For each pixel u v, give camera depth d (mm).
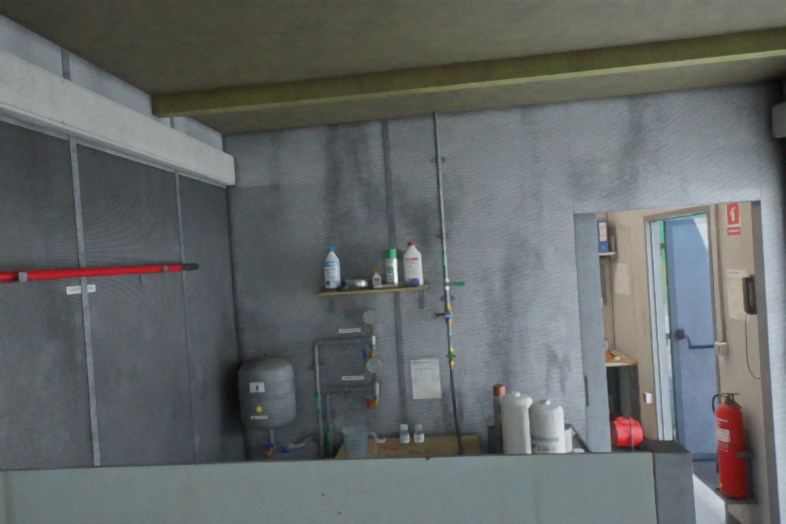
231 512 522
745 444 3088
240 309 2879
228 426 2706
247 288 2872
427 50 1885
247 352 2881
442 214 2699
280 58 1869
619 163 2655
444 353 2769
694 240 4270
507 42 1863
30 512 545
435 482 501
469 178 2734
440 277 2762
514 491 493
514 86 2370
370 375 2813
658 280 4347
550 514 490
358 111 2598
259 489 519
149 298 2063
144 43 1681
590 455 485
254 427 2584
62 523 541
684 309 4284
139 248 2018
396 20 1631
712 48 1942
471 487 497
